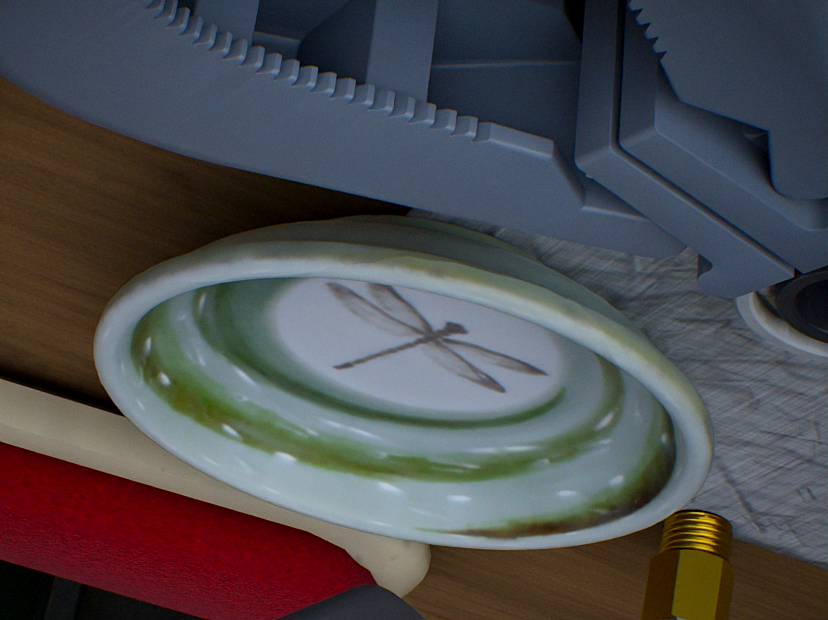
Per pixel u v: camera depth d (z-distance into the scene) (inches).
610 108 8.70
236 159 9.21
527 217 9.36
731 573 14.79
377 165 9.11
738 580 16.00
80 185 12.30
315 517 13.93
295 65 8.60
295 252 10.73
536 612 17.58
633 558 16.01
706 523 14.75
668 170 8.69
